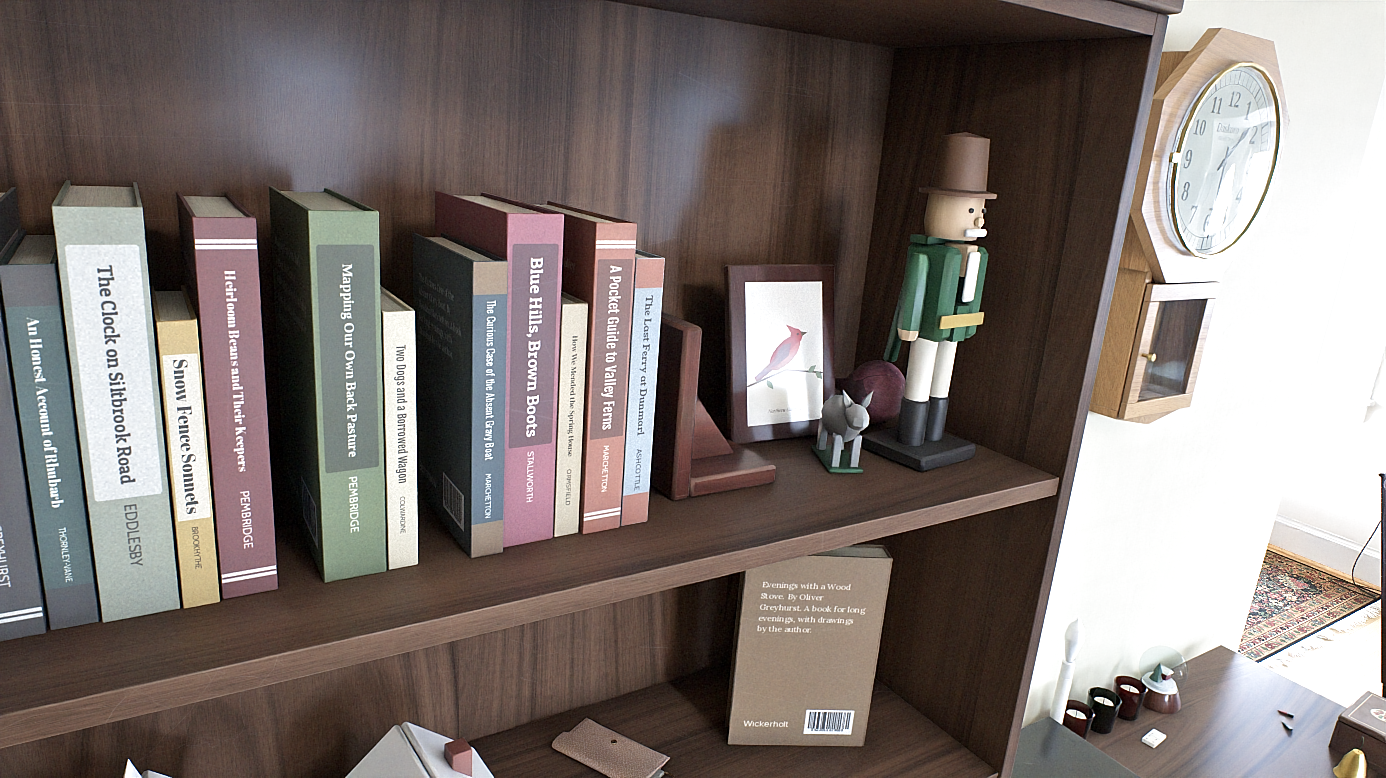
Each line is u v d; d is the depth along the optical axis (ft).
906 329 2.729
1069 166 2.724
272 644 1.643
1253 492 6.359
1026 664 3.029
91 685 1.487
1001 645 3.105
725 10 2.658
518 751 3.080
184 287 1.873
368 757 2.481
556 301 1.988
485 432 1.957
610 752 3.064
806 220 3.288
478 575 1.953
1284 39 4.957
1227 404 5.772
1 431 1.497
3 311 1.489
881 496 2.576
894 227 3.370
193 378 1.631
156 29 2.080
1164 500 5.664
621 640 3.364
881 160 3.397
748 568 2.202
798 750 3.196
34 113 2.000
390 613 1.777
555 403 2.058
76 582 1.628
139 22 2.058
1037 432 2.905
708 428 2.589
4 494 1.524
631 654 3.410
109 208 1.493
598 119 2.740
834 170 3.295
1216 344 5.477
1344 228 6.001
